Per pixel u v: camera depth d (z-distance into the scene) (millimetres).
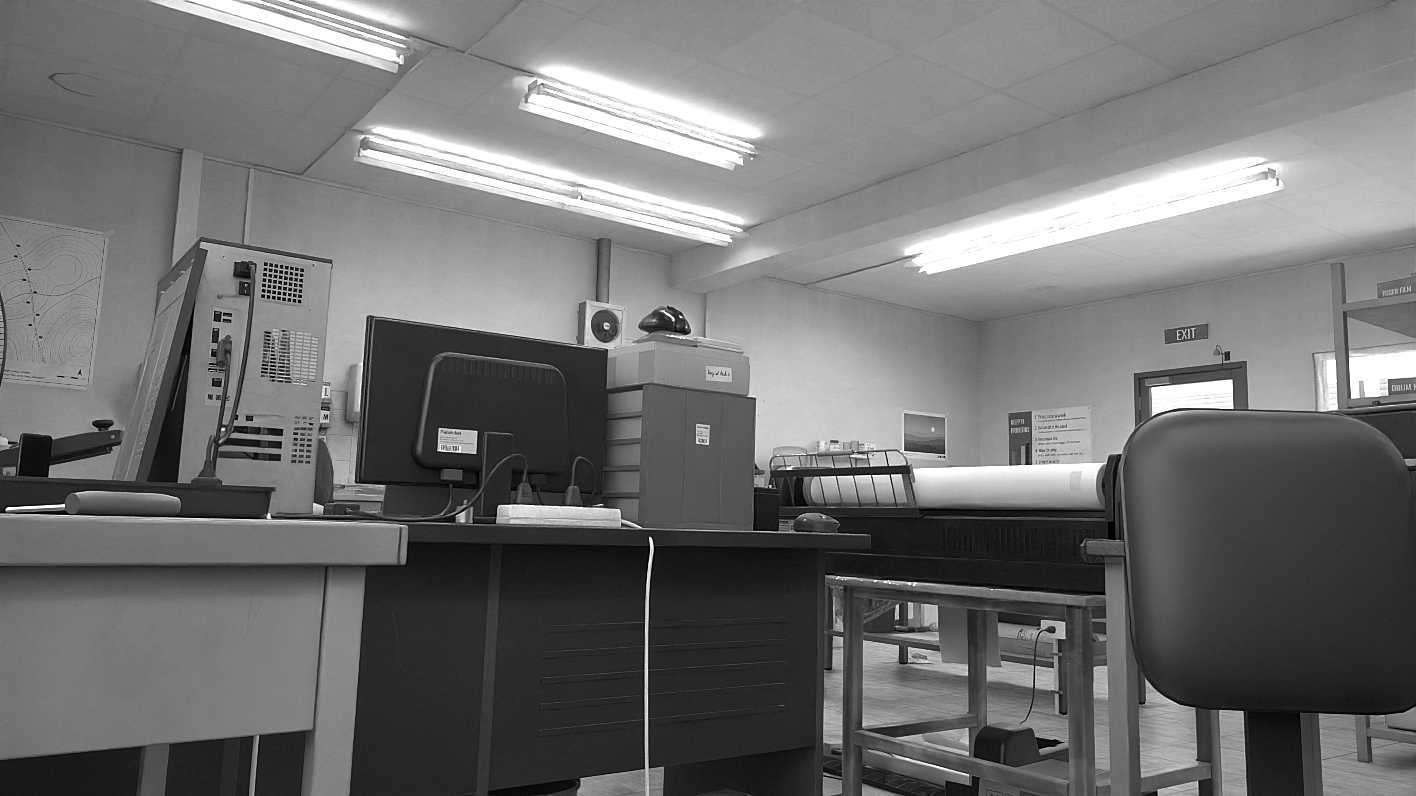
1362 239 6736
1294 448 1201
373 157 5406
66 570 665
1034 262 7499
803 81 4588
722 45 4269
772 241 6624
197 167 5689
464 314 6591
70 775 1401
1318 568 1160
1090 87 4575
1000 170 5182
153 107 5104
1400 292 3797
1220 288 7818
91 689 668
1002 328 9427
